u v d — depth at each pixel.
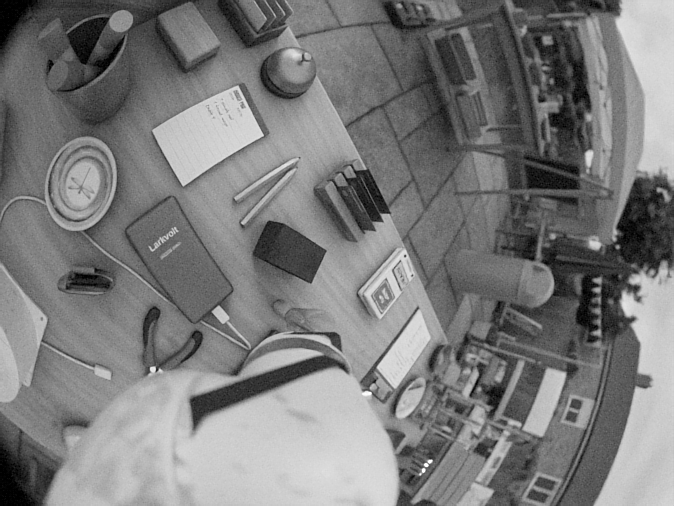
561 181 1.718
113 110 0.120
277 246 0.268
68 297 0.115
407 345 0.607
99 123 0.118
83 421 0.099
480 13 0.971
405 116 1.594
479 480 2.897
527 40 0.959
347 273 0.424
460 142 2.279
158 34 0.128
